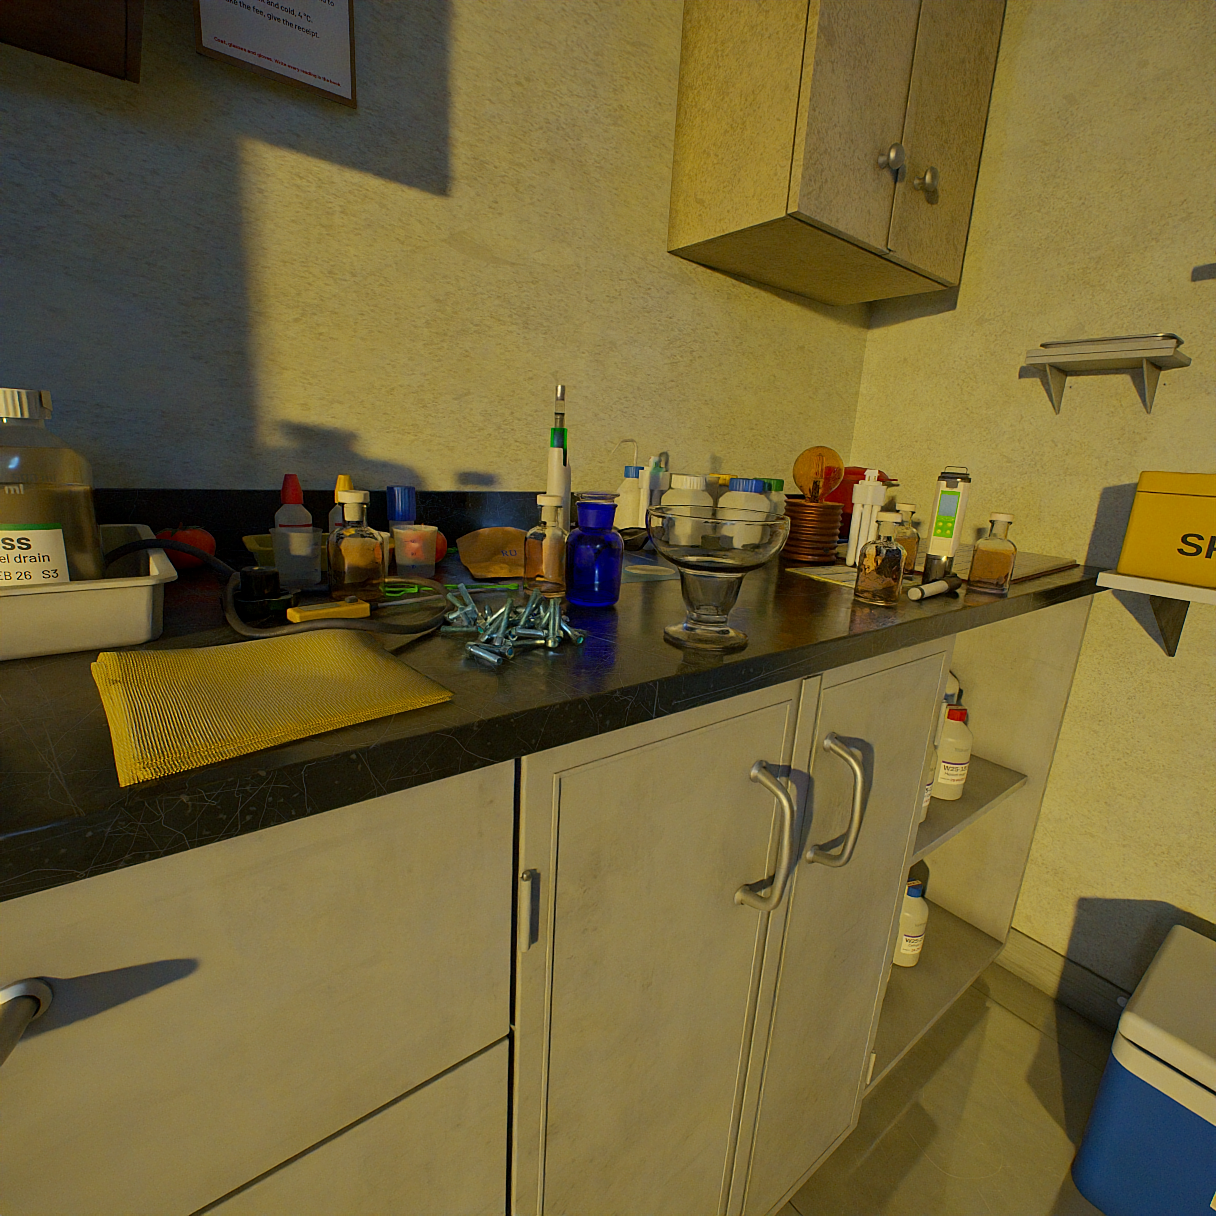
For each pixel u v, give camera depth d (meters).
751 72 0.897
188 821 0.268
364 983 0.354
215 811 0.274
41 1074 0.266
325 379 0.795
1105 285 1.108
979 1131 1.013
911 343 1.390
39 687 0.357
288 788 0.291
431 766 0.335
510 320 0.928
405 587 0.651
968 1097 1.068
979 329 1.278
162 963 0.286
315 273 0.762
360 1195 0.387
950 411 1.340
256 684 0.370
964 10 0.992
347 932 0.341
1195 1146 0.809
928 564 0.947
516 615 0.567
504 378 0.943
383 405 0.846
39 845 0.238
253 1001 0.317
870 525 0.930
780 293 1.262
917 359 1.384
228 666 0.387
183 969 0.292
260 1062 0.326
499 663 0.431
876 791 0.707
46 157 0.601
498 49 0.832
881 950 0.827
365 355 0.818
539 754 0.395
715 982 0.587
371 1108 0.377
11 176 0.590
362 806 0.330
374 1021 0.364
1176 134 1.013
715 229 0.979
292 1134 0.348
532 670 0.432
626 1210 0.583
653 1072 0.557
